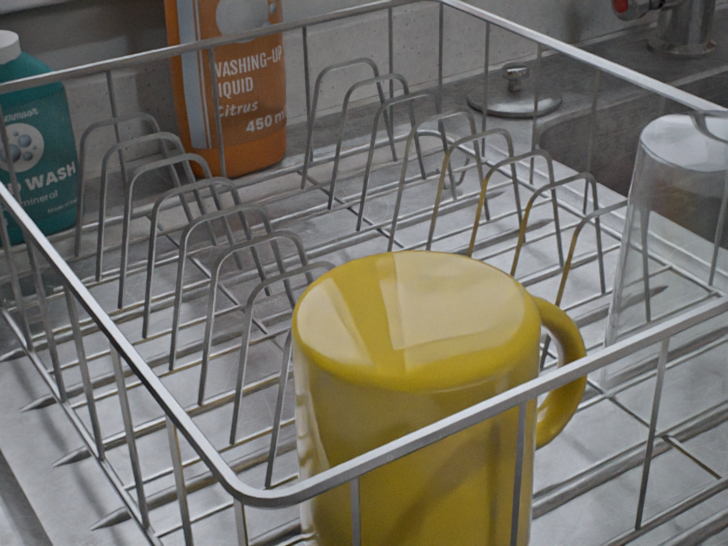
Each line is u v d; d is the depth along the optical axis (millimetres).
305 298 352
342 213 648
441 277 360
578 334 391
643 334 337
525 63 835
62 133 598
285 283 490
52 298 531
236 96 647
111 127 689
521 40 849
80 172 543
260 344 533
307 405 341
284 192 666
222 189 629
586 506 432
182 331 544
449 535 343
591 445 463
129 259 607
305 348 331
